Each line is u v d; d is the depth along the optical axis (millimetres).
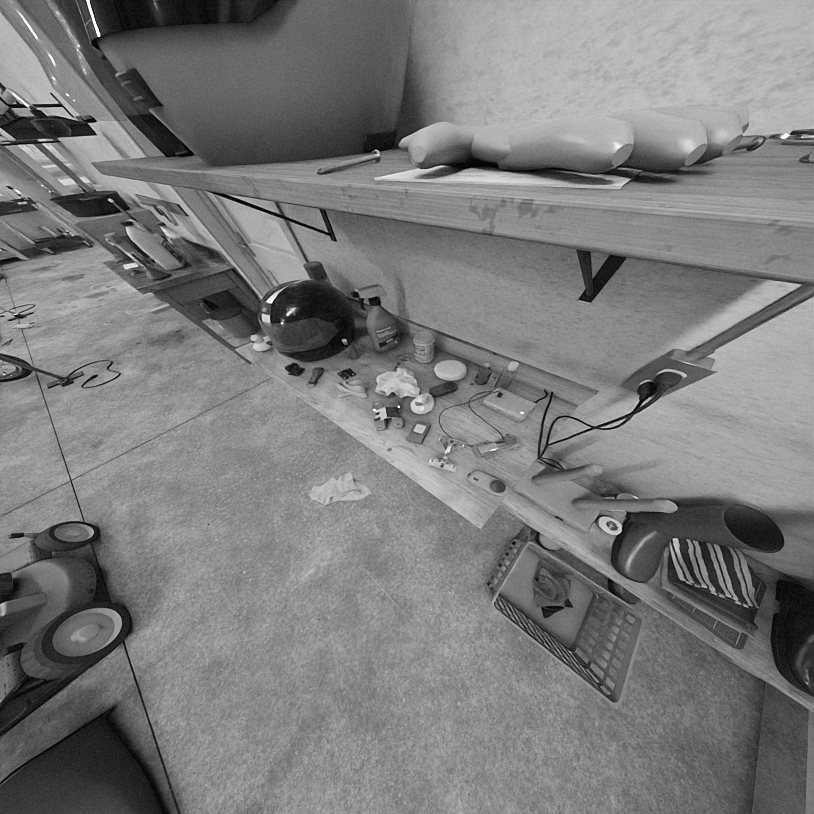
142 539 1196
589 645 841
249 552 1137
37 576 983
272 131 231
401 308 773
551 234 104
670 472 637
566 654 809
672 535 657
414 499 1263
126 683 880
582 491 802
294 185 173
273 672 882
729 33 190
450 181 125
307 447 1499
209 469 1430
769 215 69
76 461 1508
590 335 463
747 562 712
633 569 676
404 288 684
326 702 830
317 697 838
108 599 1045
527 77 265
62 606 927
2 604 851
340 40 200
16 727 825
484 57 272
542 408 622
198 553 1144
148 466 1462
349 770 740
